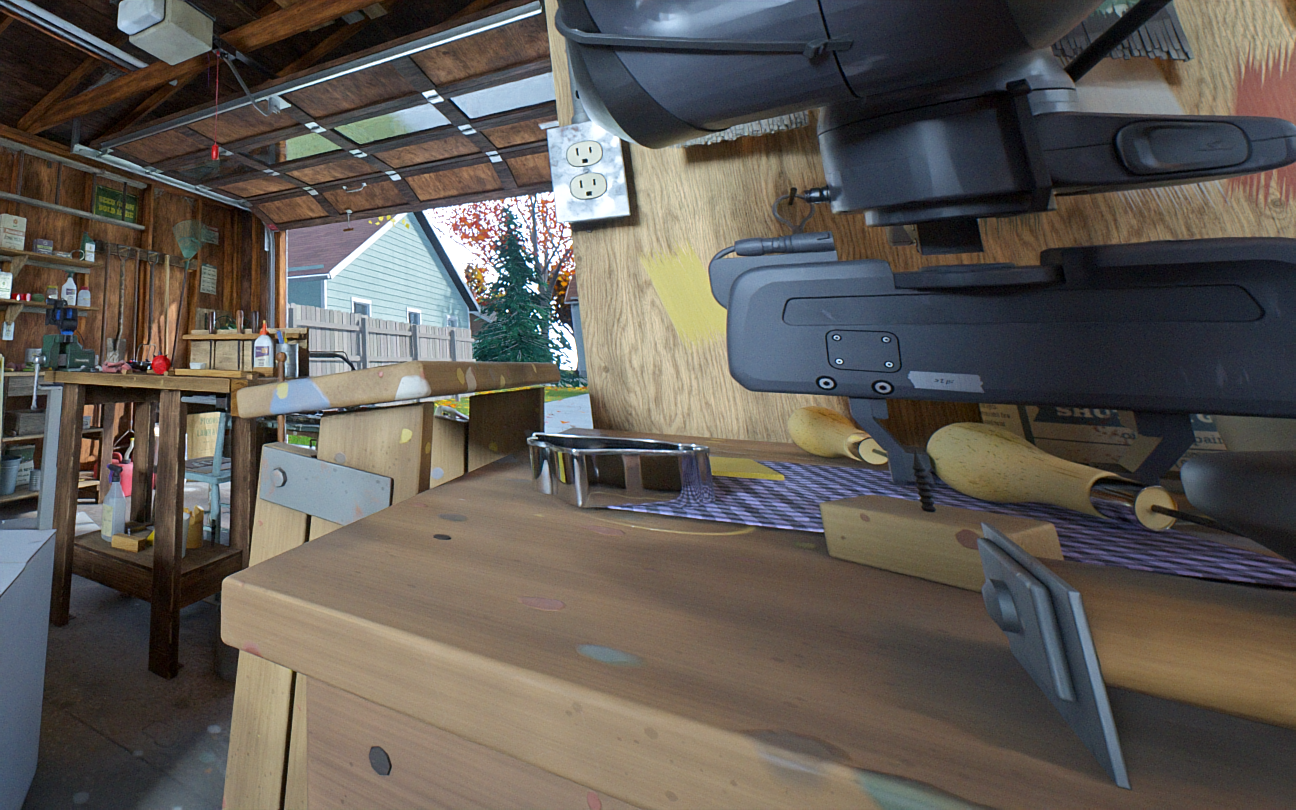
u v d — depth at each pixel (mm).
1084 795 96
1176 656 98
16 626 1123
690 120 308
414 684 145
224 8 2853
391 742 173
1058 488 265
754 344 342
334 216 4953
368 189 4523
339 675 157
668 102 304
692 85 293
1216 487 110
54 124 3961
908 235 369
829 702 121
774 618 161
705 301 593
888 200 295
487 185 4149
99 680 1679
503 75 2774
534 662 136
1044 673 113
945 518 196
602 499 273
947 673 134
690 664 136
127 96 3517
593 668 133
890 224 315
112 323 4600
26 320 4022
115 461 4022
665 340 609
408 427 321
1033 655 117
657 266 623
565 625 155
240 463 2110
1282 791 97
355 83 2942
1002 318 282
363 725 179
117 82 3577
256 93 3057
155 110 4429
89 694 1609
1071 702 108
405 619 157
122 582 1910
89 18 3481
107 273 4403
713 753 111
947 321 294
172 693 1619
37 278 4130
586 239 671
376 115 3246
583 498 272
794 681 129
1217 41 438
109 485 3749
